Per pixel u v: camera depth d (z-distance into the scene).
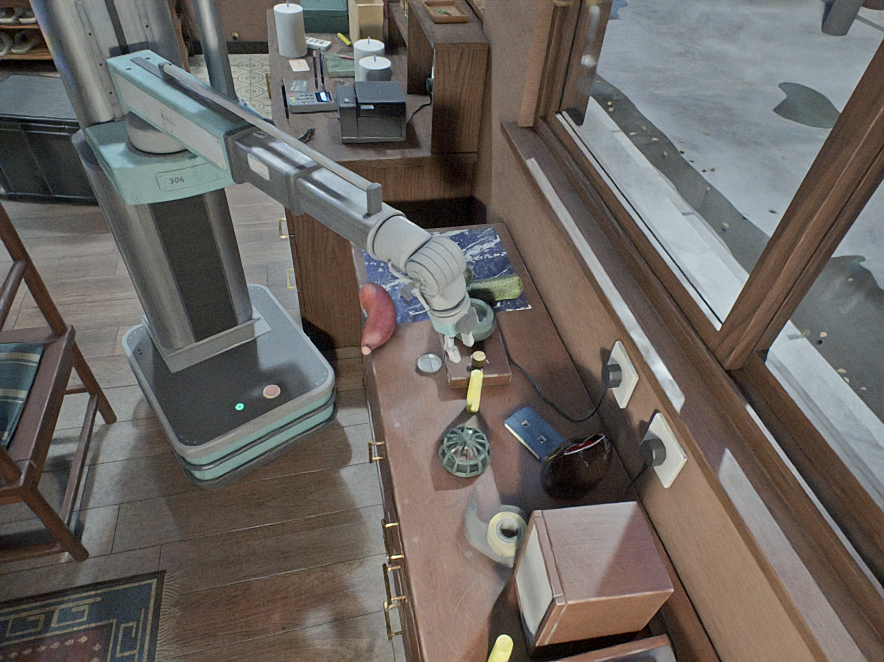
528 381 1.209
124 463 1.851
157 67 1.168
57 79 2.728
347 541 1.723
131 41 1.270
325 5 2.342
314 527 1.746
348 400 2.081
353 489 1.841
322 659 1.505
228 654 1.499
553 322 1.358
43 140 2.548
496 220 1.695
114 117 1.333
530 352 1.267
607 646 0.851
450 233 1.549
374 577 1.656
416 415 1.129
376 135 1.759
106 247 2.572
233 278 1.784
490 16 1.553
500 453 1.082
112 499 1.766
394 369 1.206
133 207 1.469
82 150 1.407
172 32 1.324
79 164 2.628
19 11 3.539
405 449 1.074
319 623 1.563
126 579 1.605
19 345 1.569
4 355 1.534
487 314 1.217
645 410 1.000
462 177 1.841
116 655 1.478
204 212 1.593
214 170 1.287
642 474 1.035
